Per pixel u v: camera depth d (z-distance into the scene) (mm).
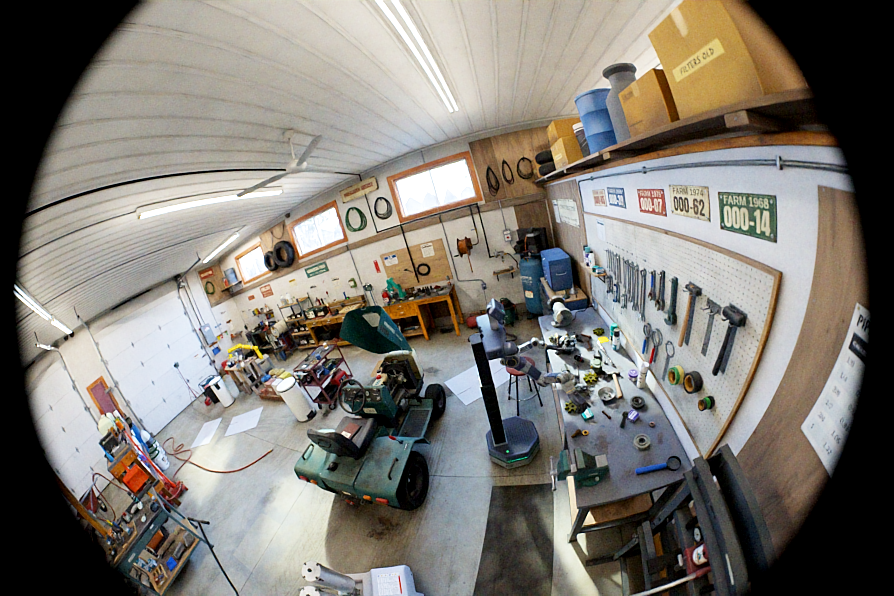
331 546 1441
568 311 2287
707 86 256
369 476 1636
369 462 1773
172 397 4048
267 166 2356
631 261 1447
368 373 4401
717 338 634
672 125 482
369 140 2946
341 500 1976
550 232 4287
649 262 1195
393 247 5059
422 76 1650
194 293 5477
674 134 564
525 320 4663
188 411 4180
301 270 5797
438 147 4096
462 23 985
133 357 3120
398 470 1654
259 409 3898
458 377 3631
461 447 2423
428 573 1175
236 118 1176
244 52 619
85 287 1130
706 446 613
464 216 4492
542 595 805
